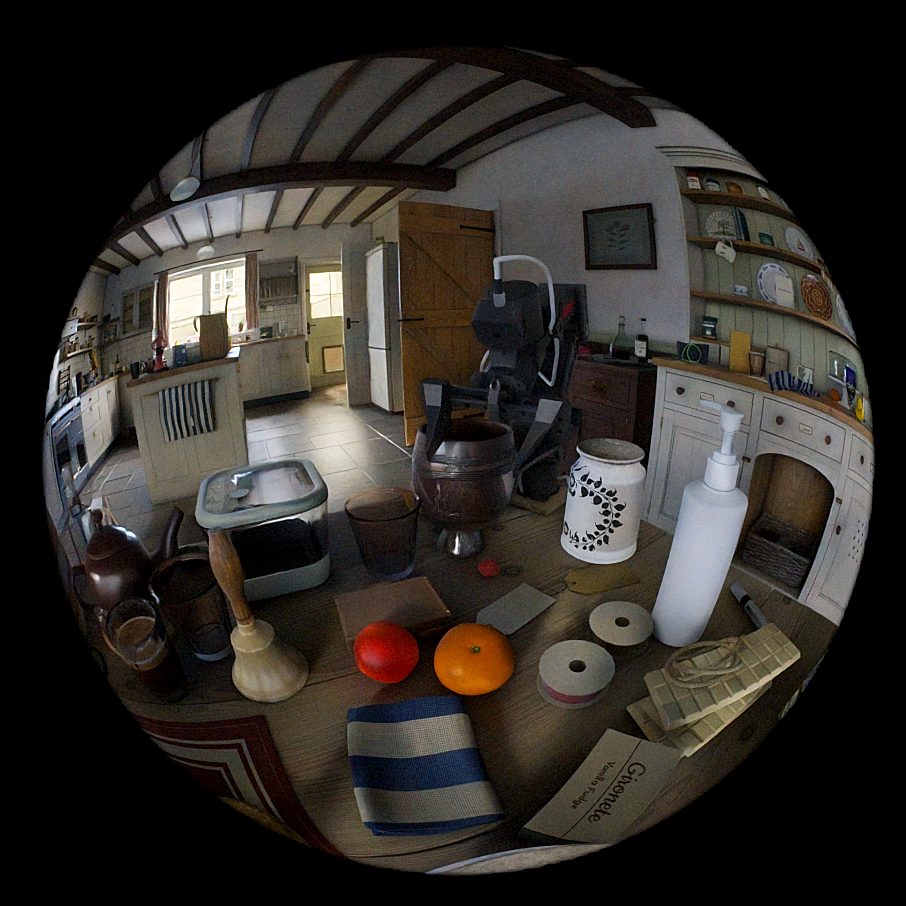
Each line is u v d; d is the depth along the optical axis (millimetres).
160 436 2222
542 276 2834
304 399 5473
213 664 312
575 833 134
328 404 5064
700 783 157
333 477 2777
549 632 382
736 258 1442
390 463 3015
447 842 161
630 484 456
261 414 4746
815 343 1156
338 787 208
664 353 2045
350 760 223
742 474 1351
